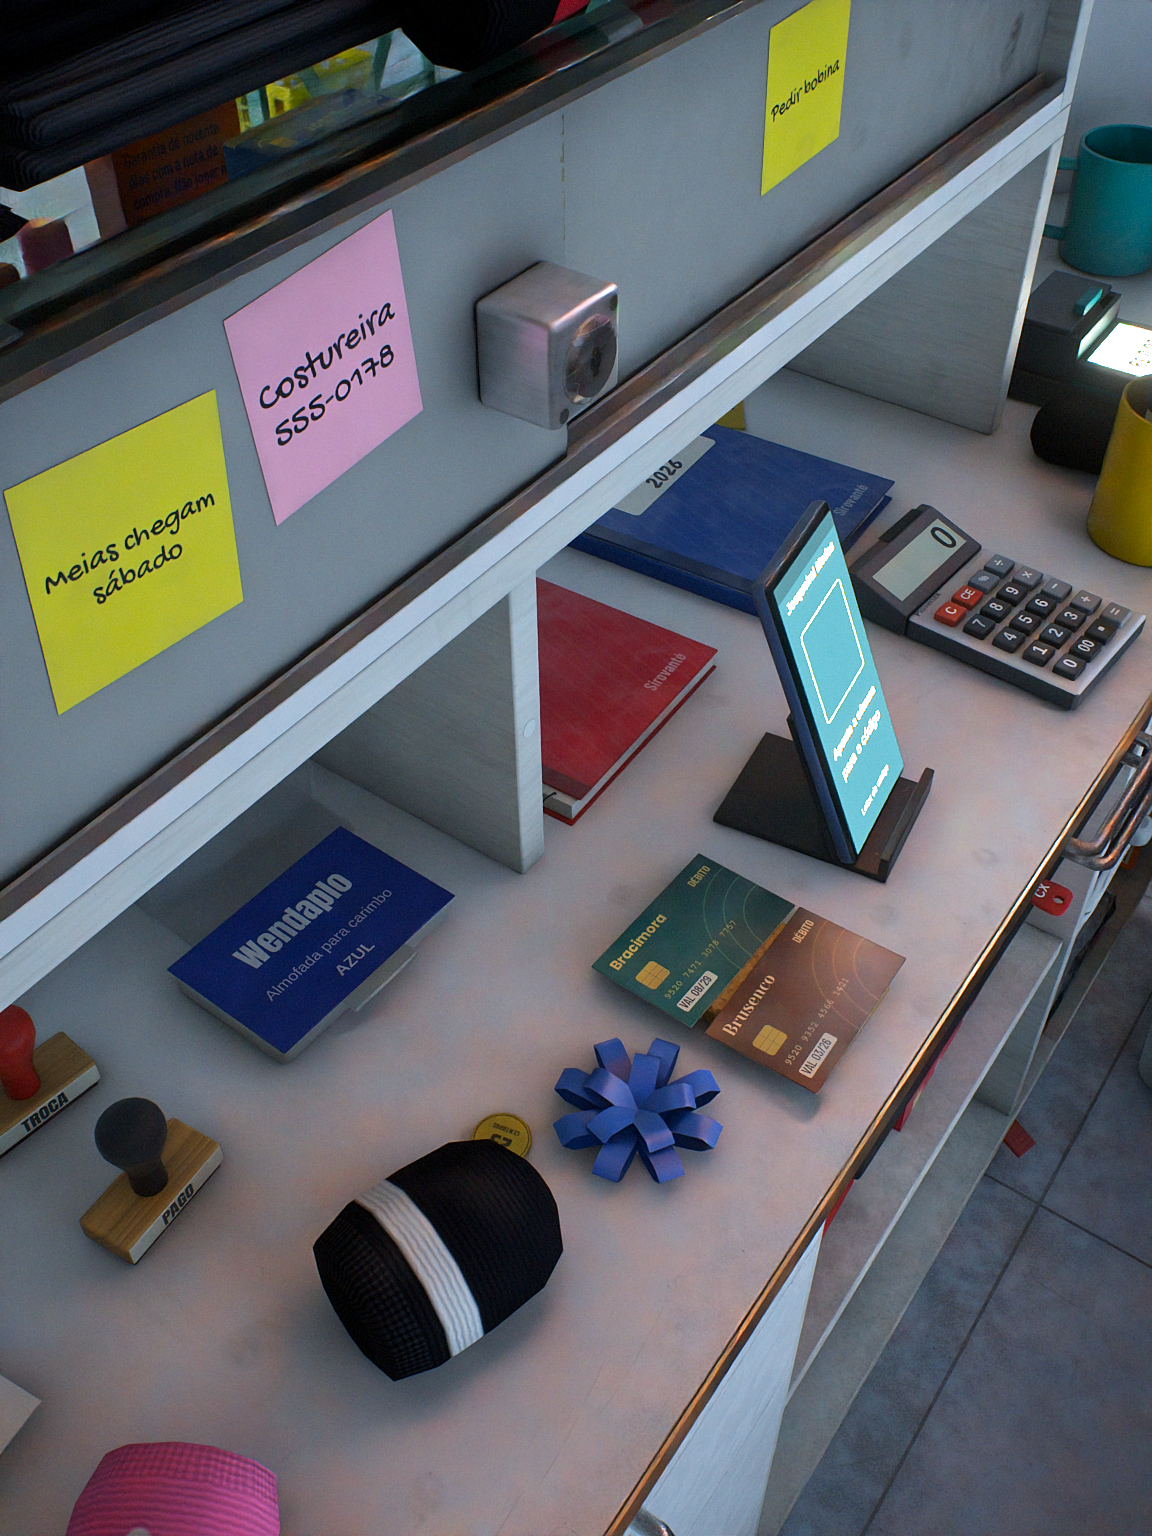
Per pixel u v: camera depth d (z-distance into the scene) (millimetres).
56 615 380
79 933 430
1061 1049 1595
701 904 685
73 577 379
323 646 473
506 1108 619
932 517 882
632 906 699
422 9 424
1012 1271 1413
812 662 662
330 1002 641
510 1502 507
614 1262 570
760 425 1006
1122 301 1133
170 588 410
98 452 369
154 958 677
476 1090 626
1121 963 1679
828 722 676
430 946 682
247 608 441
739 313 645
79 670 394
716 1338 548
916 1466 1284
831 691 678
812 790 692
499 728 653
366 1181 595
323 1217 584
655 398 587
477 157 445
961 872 714
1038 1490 1270
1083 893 1191
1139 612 858
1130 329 1027
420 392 468
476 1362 542
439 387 475
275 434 420
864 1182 1071
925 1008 656
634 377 595
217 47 400
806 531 657
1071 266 1176
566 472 553
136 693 416
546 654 812
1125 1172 1489
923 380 1000
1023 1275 1410
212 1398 533
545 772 746
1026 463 972
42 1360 543
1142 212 1120
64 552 373
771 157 622
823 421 1010
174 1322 553
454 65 429
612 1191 592
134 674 413
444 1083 628
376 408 453
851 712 697
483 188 453
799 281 655
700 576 865
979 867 716
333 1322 553
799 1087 626
